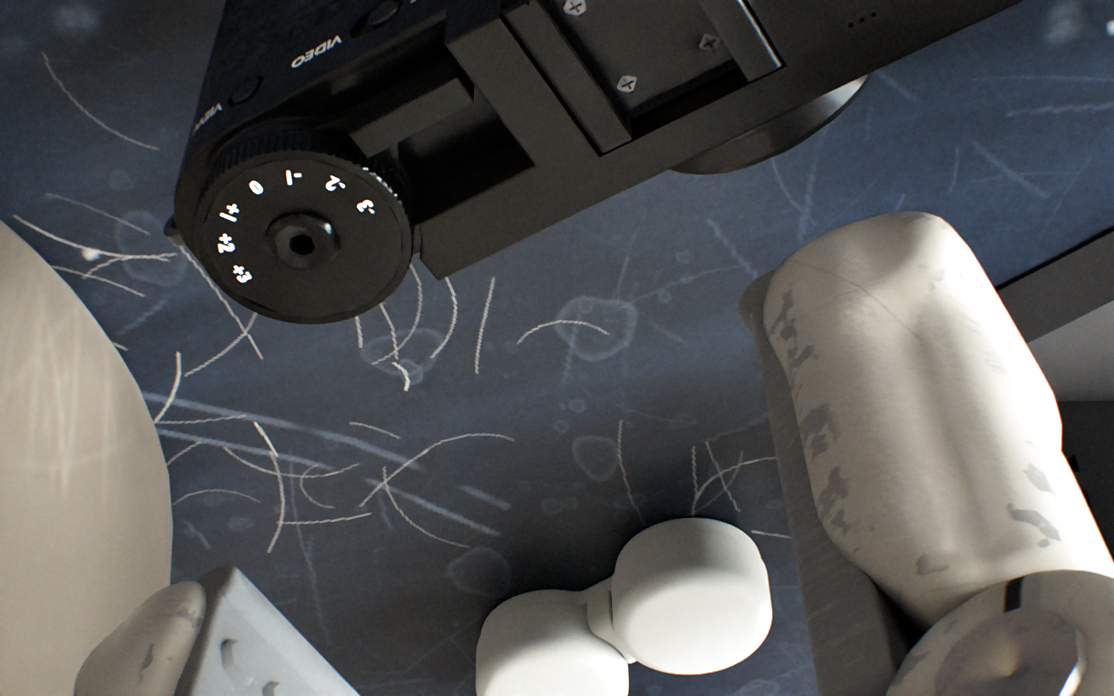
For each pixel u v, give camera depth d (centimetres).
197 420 28.7
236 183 17.6
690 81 17.2
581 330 27.5
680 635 30.0
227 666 10.7
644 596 29.4
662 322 27.4
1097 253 26.1
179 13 23.6
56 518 23.6
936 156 25.3
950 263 9.1
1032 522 7.3
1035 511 7.3
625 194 25.7
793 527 8.1
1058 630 6.4
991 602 6.8
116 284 26.7
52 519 23.5
